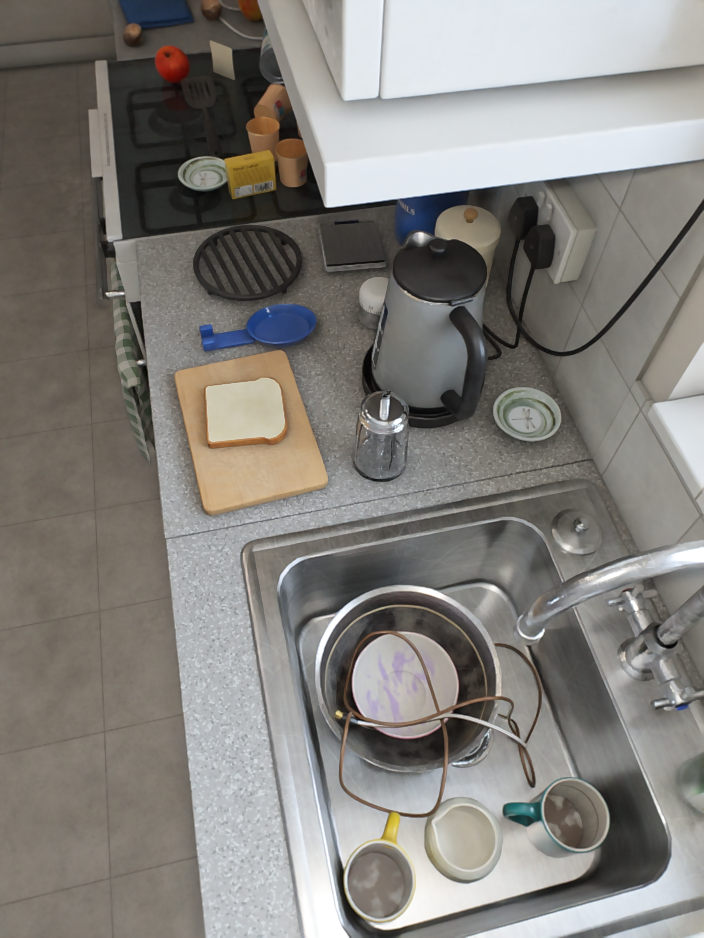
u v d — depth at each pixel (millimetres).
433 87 573
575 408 1021
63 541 1926
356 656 984
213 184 1306
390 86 564
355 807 906
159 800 1583
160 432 1009
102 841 1537
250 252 1218
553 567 914
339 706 935
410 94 574
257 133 1353
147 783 1602
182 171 1307
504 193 1129
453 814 892
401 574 1002
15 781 1599
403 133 571
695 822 747
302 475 956
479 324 926
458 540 961
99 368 2260
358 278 1188
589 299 929
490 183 595
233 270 1193
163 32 1614
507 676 1001
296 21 666
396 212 1204
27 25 3094
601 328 912
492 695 890
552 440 1015
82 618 1809
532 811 829
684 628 726
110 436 2117
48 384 2221
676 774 772
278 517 940
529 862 876
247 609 868
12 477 2033
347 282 1183
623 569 558
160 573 1880
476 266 884
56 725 1666
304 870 715
